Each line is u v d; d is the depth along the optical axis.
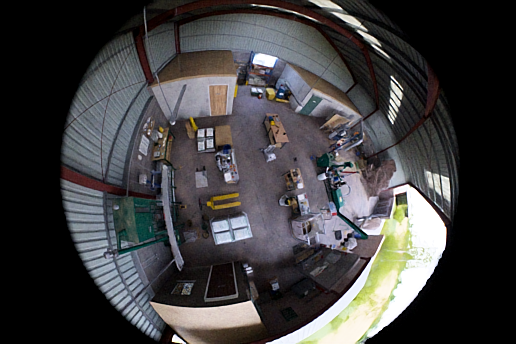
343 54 4.454
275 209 4.791
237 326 0.792
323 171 6.501
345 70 6.599
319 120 8.576
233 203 4.285
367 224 4.943
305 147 6.658
